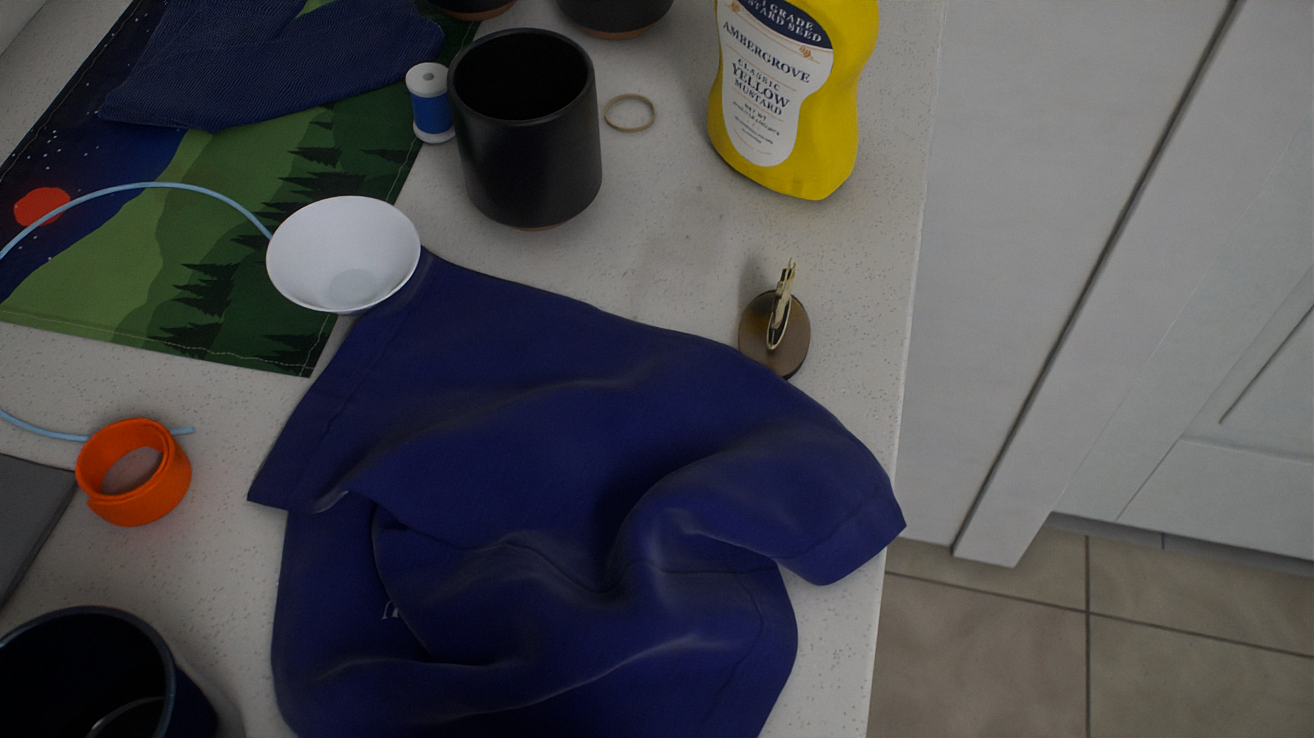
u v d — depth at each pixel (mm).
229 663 496
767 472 516
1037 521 1389
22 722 433
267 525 536
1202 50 813
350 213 611
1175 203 917
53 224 648
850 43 558
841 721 481
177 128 695
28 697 432
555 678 442
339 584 510
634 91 716
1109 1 797
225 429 567
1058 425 1211
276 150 684
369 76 717
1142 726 1383
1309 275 1093
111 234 644
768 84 602
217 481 550
